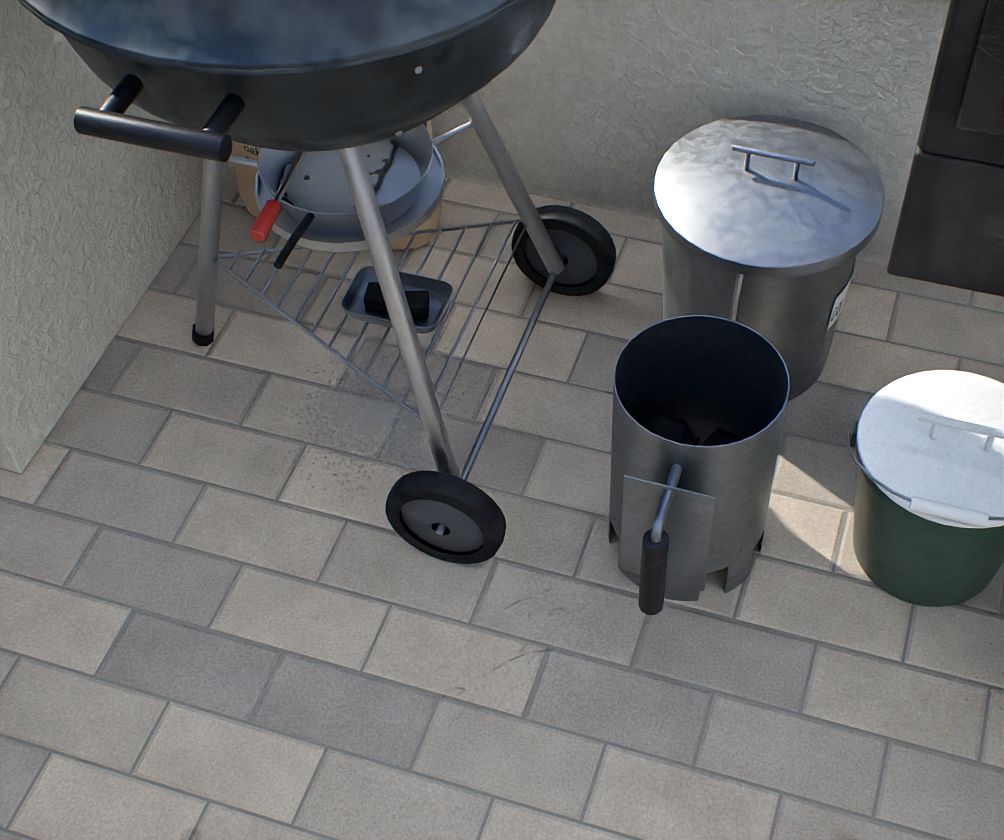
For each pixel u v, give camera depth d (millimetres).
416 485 1661
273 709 1646
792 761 1583
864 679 1643
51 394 1896
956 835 1523
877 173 1752
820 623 1691
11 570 1780
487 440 1882
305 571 1763
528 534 1786
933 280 1252
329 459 1872
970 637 1672
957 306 2002
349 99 1261
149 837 1554
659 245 2100
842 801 1551
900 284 2033
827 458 1844
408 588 1742
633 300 2032
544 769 1587
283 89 1237
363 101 1269
